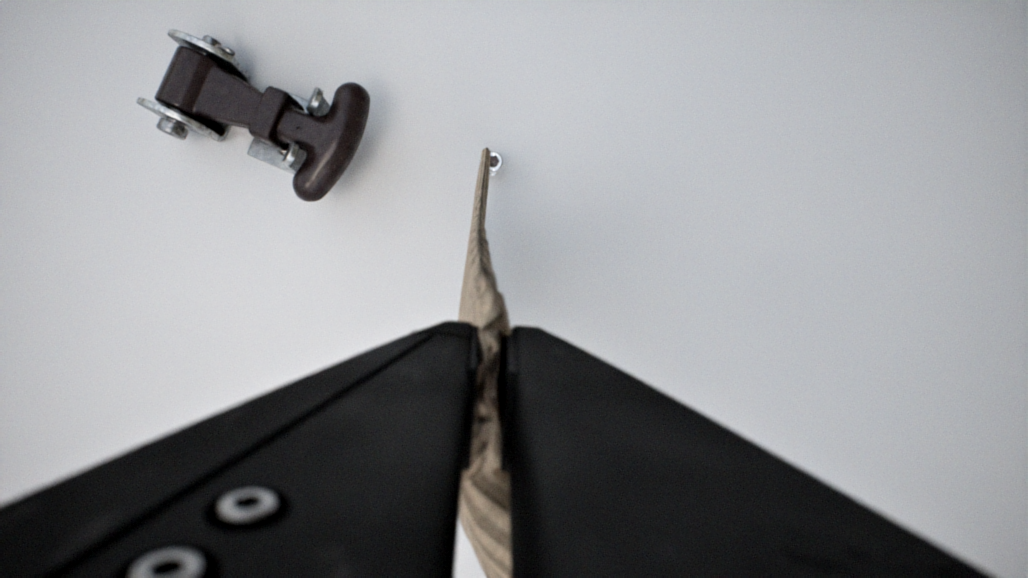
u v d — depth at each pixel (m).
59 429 0.316
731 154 0.342
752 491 0.054
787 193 0.344
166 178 0.321
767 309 0.343
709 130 0.342
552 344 0.093
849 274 0.346
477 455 0.096
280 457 0.053
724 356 0.341
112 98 0.320
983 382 0.351
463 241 0.332
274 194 0.325
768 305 0.343
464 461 0.086
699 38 0.342
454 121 0.332
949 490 0.349
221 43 0.324
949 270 0.350
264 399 0.064
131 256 0.320
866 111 0.348
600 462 0.057
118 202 0.320
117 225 0.319
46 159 0.317
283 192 0.325
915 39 0.350
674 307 0.339
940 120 0.351
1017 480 0.352
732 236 0.342
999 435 0.351
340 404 0.065
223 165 0.323
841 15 0.347
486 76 0.333
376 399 0.067
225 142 0.324
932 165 0.350
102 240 0.319
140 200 0.320
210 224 0.323
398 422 0.061
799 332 0.344
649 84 0.339
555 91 0.336
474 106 0.333
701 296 0.340
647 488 0.053
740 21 0.343
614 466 0.056
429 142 0.331
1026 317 0.353
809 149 0.345
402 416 0.063
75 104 0.319
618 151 0.338
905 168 0.349
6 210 0.316
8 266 0.315
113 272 0.319
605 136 0.337
